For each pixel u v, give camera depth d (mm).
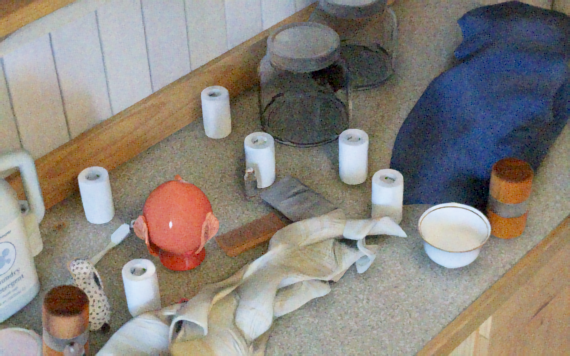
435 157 1638
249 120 1746
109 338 1384
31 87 1487
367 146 1575
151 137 1690
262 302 1301
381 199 1498
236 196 1598
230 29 1743
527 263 1462
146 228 1413
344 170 1596
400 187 1492
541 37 1700
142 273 1395
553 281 1738
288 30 1669
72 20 1467
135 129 1655
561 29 1724
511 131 1603
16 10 1110
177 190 1408
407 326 1381
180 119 1723
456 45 1899
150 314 1338
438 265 1466
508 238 1497
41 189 1562
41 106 1516
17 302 1414
